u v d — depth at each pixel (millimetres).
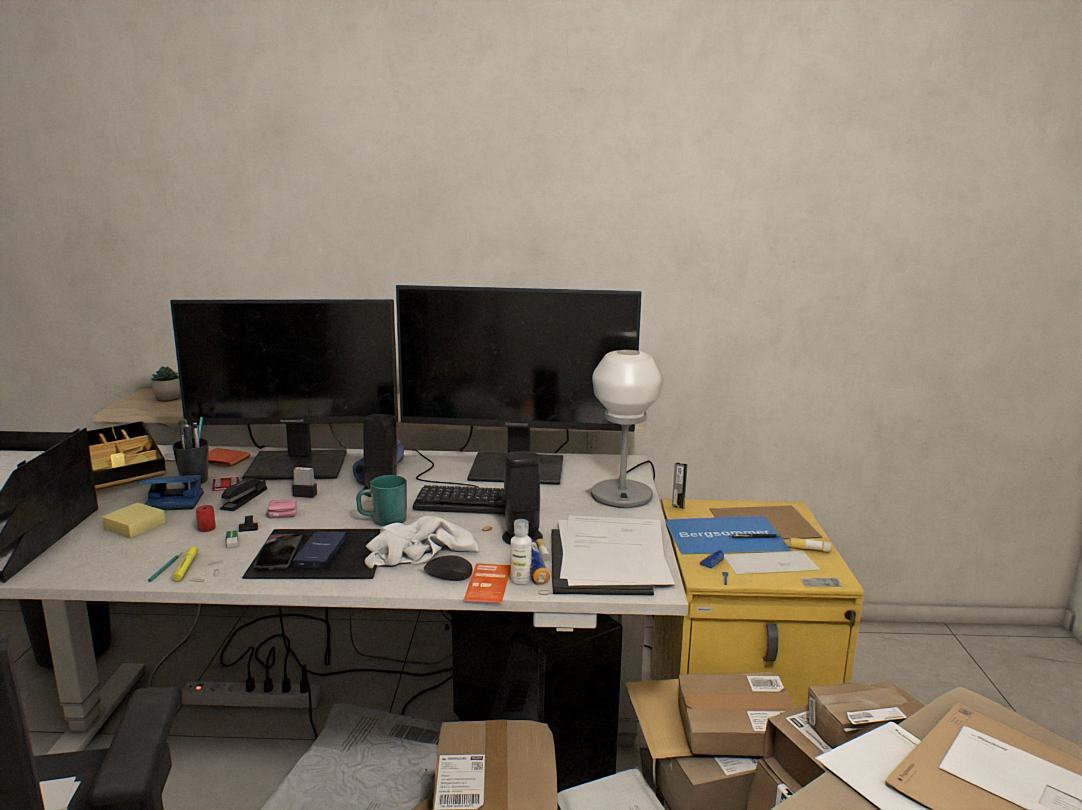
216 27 2406
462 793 1662
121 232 2584
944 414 2685
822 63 2393
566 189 2512
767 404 2691
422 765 2093
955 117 2425
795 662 2002
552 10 2371
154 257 2604
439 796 1653
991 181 2474
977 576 2848
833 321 2607
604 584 1652
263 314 2110
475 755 1765
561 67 2414
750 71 2404
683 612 1609
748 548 2126
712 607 1952
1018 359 2627
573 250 2565
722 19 2366
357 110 2462
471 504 1991
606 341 2111
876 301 2586
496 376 2160
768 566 2043
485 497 2010
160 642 2716
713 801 1663
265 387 2165
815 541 2122
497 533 1884
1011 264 2543
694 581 1970
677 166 2485
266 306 2105
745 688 1812
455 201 2531
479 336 2133
